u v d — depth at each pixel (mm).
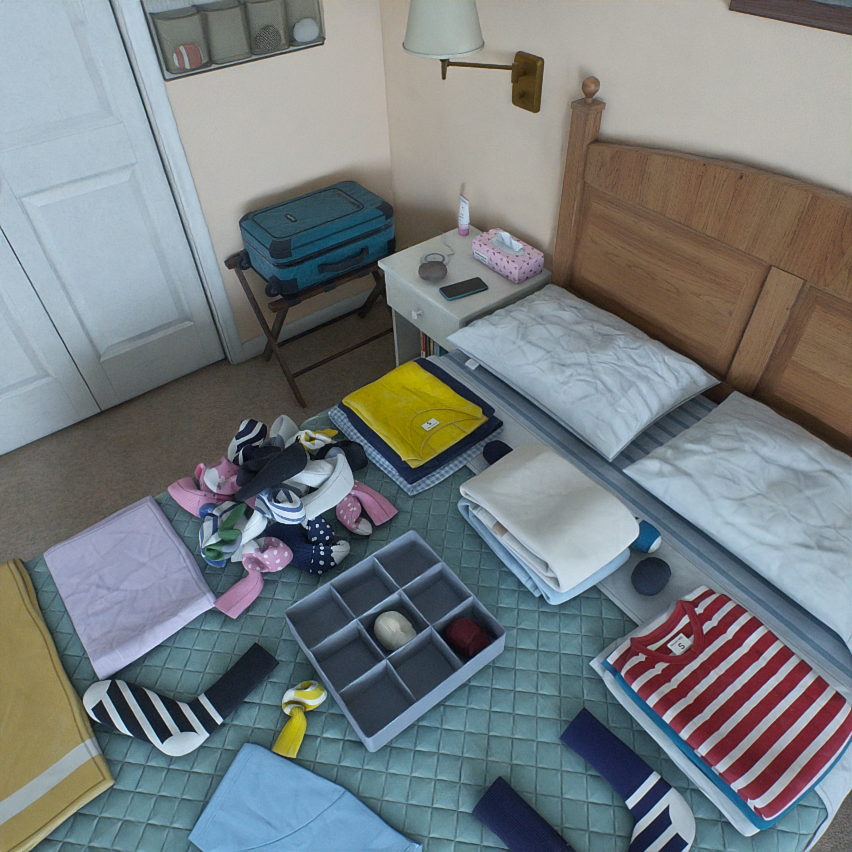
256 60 2135
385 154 2659
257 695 1194
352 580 1318
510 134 2056
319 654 1202
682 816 1019
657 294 1778
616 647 1224
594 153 1729
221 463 1537
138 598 1332
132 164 2136
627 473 1487
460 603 1304
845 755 1090
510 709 1165
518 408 1728
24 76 1829
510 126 2040
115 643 1254
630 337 1708
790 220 1388
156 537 1438
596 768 1073
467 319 1989
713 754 1028
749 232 1475
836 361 1451
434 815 1046
